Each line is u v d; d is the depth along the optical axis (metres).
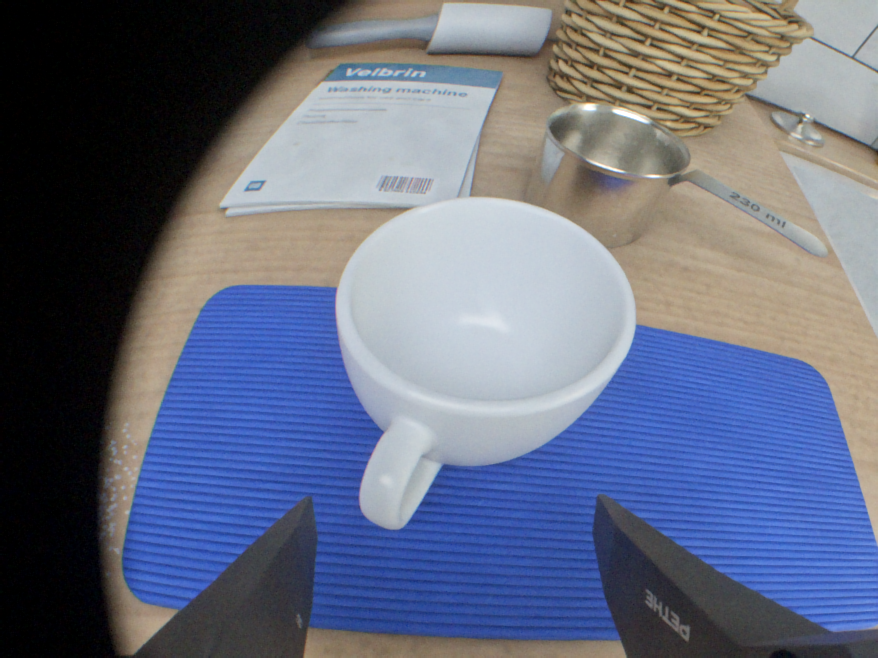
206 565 0.123
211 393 0.143
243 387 0.152
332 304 0.186
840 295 0.369
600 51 0.300
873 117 0.579
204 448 0.136
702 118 0.374
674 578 0.097
